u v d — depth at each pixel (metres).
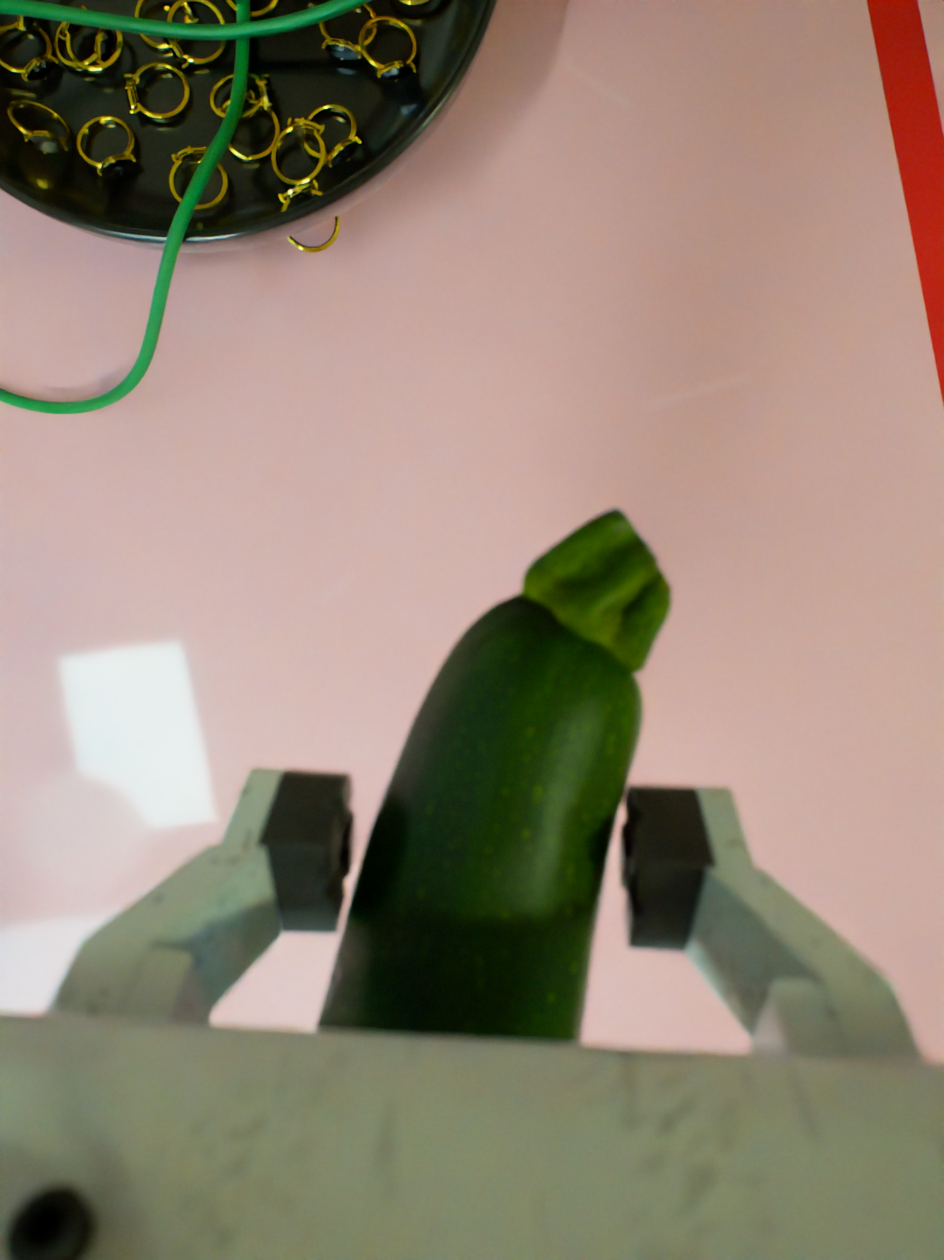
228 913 0.108
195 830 0.317
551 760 0.114
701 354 0.306
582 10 0.304
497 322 0.308
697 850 0.111
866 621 0.307
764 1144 0.071
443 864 0.112
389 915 0.114
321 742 0.315
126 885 0.319
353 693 0.314
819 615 0.307
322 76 0.297
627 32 0.304
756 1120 0.073
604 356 0.307
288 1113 0.073
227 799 0.316
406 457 0.311
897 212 0.302
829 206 0.303
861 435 0.305
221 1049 0.078
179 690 0.316
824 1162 0.070
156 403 0.313
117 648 0.316
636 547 0.123
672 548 0.308
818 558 0.307
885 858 0.309
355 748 0.314
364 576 0.312
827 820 0.309
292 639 0.314
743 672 0.309
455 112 0.307
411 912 0.113
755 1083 0.076
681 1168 0.069
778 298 0.305
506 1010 0.110
